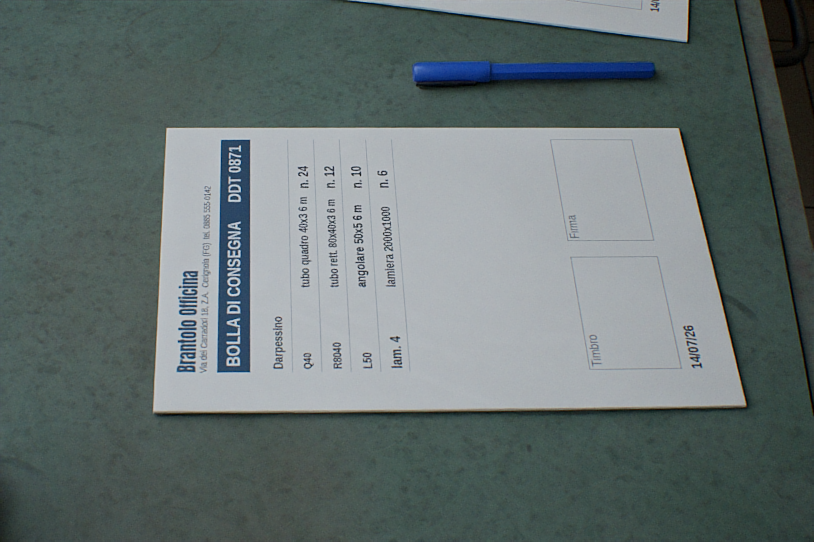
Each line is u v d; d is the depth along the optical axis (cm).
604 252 100.6
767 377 94.8
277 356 94.5
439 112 109.2
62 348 95.0
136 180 104.2
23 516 87.3
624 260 100.2
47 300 97.4
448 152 106.1
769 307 98.3
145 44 112.9
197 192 103.0
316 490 88.9
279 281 98.3
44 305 97.1
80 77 110.5
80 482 88.9
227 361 94.2
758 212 103.6
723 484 89.8
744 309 98.2
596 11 116.0
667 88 111.3
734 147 107.5
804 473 90.2
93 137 106.7
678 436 91.9
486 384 93.6
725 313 98.0
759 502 89.0
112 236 100.9
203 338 95.2
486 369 94.3
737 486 89.7
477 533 87.4
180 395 92.4
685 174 105.4
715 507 88.8
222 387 92.9
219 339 95.2
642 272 99.6
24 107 108.4
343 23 115.0
